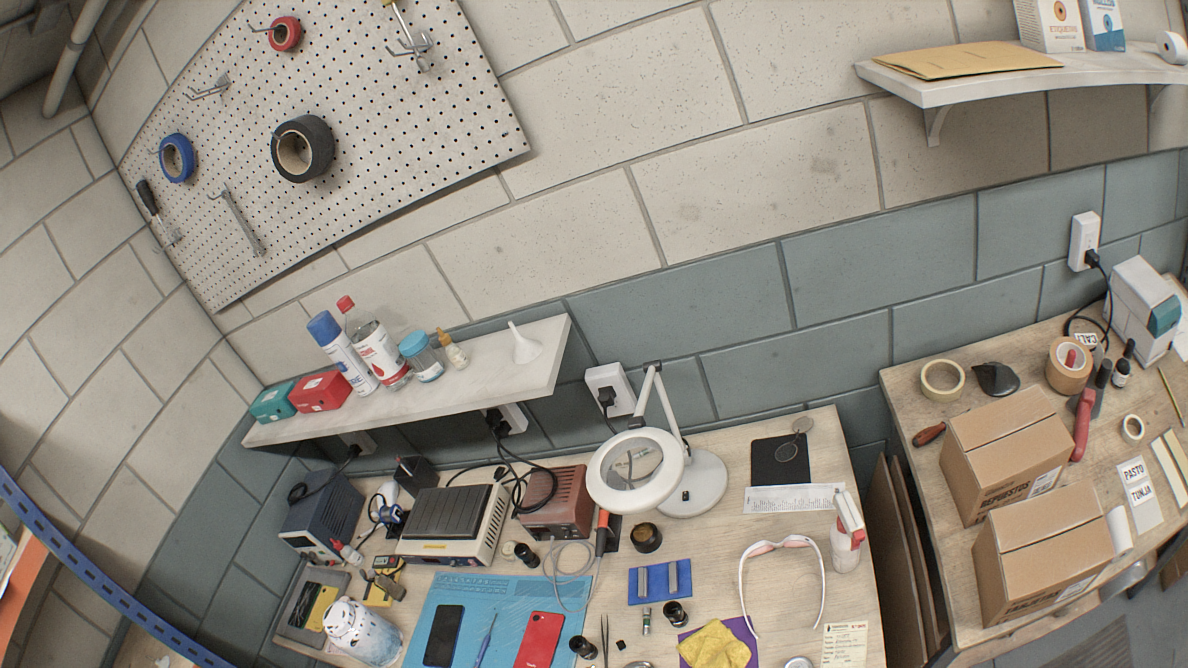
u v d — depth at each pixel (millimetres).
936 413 728
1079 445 460
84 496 670
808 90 605
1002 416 537
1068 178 526
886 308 800
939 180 627
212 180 838
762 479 894
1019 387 650
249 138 769
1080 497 363
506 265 890
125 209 900
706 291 851
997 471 485
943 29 478
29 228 612
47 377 642
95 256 807
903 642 688
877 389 913
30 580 305
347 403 1026
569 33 626
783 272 803
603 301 903
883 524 920
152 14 614
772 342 891
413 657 861
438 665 820
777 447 935
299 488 1297
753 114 648
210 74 686
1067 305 671
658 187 750
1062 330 657
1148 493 317
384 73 672
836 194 693
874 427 979
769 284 818
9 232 552
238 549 1041
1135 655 350
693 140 696
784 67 593
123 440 815
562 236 835
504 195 804
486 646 828
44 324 650
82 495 666
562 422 1124
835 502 622
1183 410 319
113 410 806
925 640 606
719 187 730
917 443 691
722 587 758
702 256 812
